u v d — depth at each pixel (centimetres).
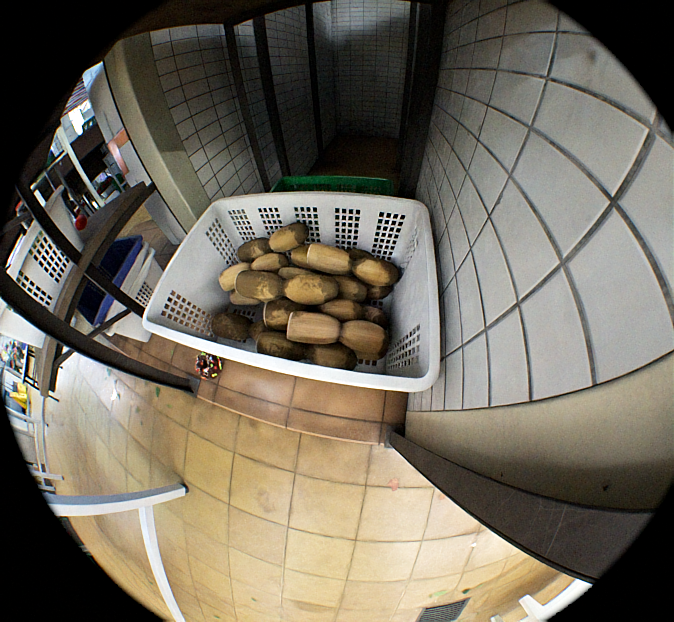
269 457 46.8
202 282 41.0
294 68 52.0
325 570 28.2
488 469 10.7
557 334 8.0
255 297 38.7
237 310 50.9
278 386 42.7
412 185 58.3
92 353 14.6
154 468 37.7
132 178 32.4
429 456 16.5
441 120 29.1
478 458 12.6
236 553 27.6
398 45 65.5
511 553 22.9
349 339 34.9
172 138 23.7
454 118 22.4
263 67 31.3
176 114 20.6
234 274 43.3
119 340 45.3
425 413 28.9
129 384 51.5
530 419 8.6
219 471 42.8
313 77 62.4
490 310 16.2
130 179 32.5
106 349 17.9
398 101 113.8
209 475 41.5
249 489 41.3
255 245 46.0
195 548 23.9
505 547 25.5
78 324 62.5
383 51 72.7
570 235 6.9
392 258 50.7
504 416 11.3
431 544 32.5
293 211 42.6
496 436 11.4
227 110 35.0
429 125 39.2
